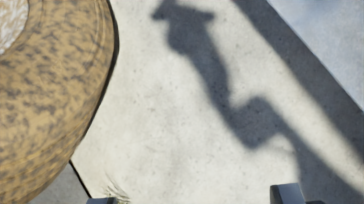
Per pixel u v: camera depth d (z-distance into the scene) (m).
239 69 1.488
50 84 1.395
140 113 1.704
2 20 1.655
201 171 1.558
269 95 1.430
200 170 1.560
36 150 1.356
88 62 1.495
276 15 1.422
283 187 0.174
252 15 1.466
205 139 1.552
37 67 1.414
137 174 1.707
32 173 1.404
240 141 1.481
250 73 1.467
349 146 1.293
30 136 1.314
